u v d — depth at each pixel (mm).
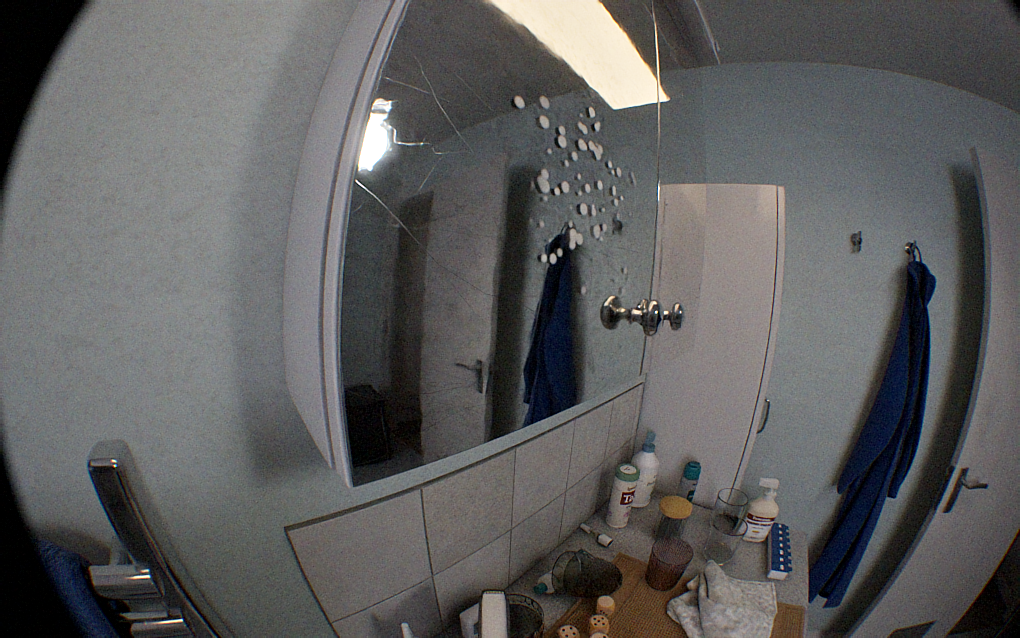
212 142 115
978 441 293
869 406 694
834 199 752
